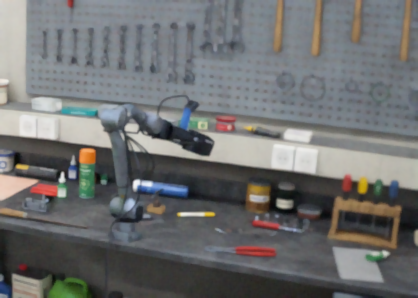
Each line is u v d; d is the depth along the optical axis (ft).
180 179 10.301
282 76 9.276
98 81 10.414
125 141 8.073
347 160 8.690
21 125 10.369
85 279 11.482
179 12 9.634
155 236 8.609
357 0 8.490
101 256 11.245
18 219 9.095
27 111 10.437
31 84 10.890
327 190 9.480
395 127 8.813
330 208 9.479
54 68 10.656
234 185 9.981
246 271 7.825
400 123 8.772
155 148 9.751
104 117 7.904
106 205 9.701
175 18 9.681
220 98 9.717
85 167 9.856
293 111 9.337
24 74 10.971
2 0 10.792
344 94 8.989
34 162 11.254
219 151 9.378
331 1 8.743
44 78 10.771
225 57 9.535
